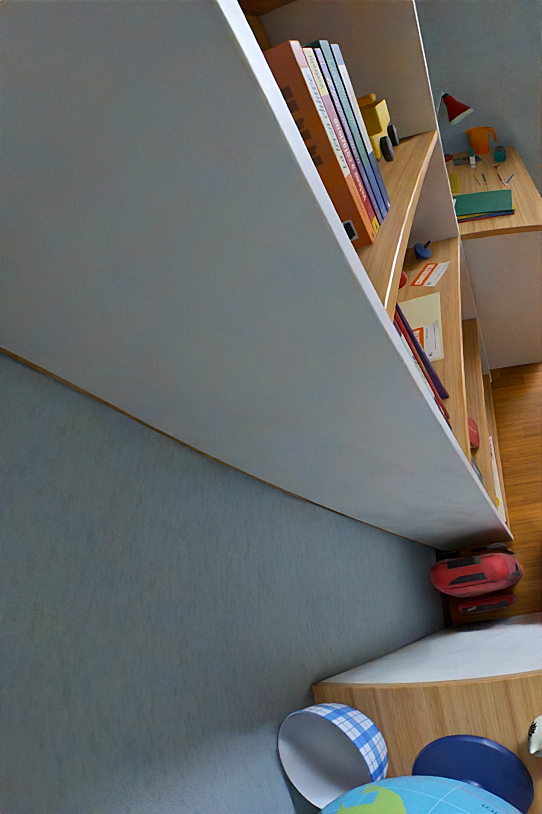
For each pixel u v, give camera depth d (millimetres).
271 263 102
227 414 194
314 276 122
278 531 366
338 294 140
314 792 230
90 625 80
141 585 138
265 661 280
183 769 111
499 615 1145
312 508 461
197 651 184
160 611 153
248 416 209
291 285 120
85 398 86
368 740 266
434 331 574
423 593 932
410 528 741
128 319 71
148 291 68
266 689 265
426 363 408
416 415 290
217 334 122
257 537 321
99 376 83
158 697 121
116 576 113
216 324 116
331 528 512
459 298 606
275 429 241
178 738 122
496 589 981
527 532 1232
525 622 902
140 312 74
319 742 294
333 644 439
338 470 361
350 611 519
